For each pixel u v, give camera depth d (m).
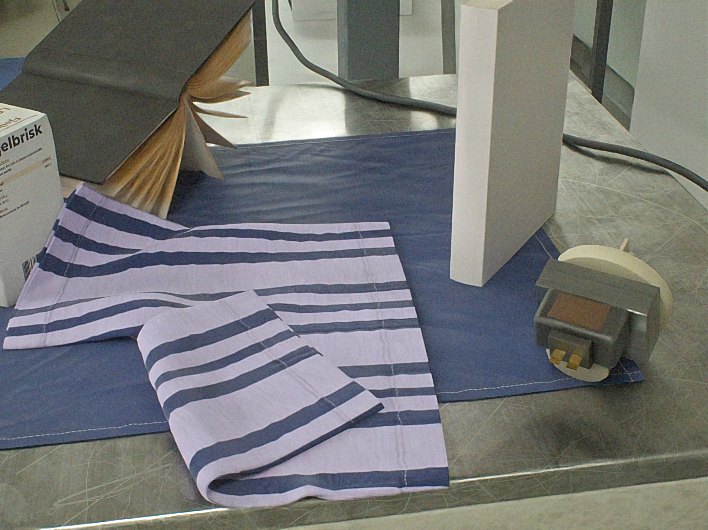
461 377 0.613
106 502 0.525
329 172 0.862
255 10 2.525
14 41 3.914
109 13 0.852
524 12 0.642
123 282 0.703
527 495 0.549
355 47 1.119
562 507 0.559
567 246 0.751
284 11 3.427
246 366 0.612
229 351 0.624
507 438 0.566
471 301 0.686
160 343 0.616
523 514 0.557
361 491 0.526
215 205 0.811
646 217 0.789
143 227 0.748
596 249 0.600
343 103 0.999
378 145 0.909
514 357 0.630
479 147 0.653
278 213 0.798
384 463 0.543
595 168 0.866
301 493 0.521
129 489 0.534
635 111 2.813
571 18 0.717
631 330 0.587
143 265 0.713
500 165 0.674
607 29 2.691
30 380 0.615
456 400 0.594
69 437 0.569
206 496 0.515
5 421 0.581
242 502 0.519
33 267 0.691
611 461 0.550
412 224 0.781
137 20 0.838
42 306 0.677
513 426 0.575
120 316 0.652
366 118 0.966
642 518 0.573
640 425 0.575
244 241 0.737
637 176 0.852
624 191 0.828
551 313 0.578
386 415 0.577
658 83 2.658
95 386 0.609
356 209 0.803
